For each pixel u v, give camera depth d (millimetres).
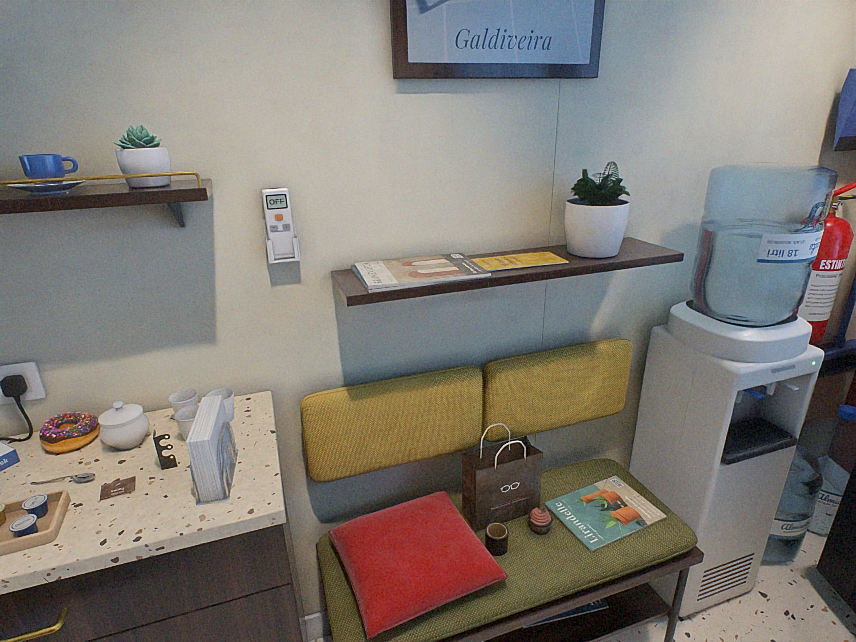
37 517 797
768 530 1555
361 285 1056
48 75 880
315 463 1251
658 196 1396
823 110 1479
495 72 1108
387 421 1269
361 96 1057
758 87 1376
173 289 1071
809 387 1371
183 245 1047
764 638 1522
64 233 971
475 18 1055
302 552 1430
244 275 1108
